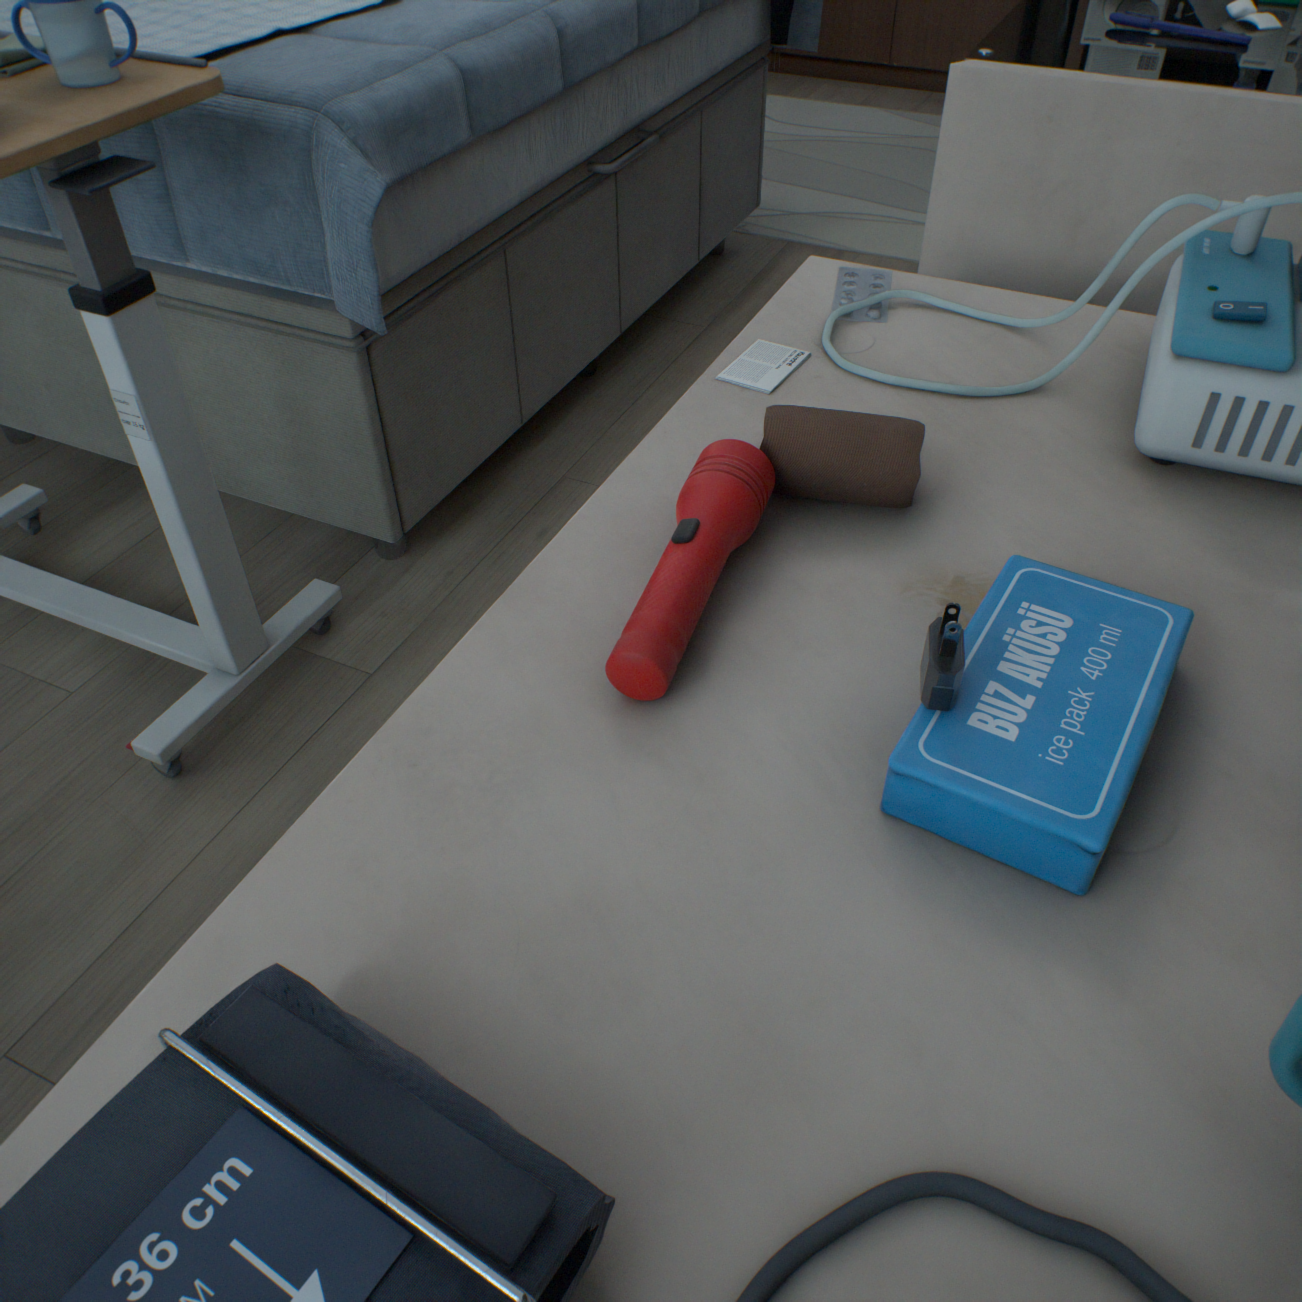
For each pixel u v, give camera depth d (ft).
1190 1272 1.062
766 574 1.869
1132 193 3.445
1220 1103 1.185
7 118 3.539
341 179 4.385
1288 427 1.934
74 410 6.267
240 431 5.736
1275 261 2.149
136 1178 1.002
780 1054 1.230
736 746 1.576
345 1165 0.992
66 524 6.505
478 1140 1.016
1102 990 1.285
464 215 5.347
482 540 6.354
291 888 1.401
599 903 1.380
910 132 11.616
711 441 2.184
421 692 1.663
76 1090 1.206
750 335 2.520
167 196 4.920
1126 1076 1.208
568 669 1.698
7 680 5.517
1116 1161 1.140
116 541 6.376
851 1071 1.215
